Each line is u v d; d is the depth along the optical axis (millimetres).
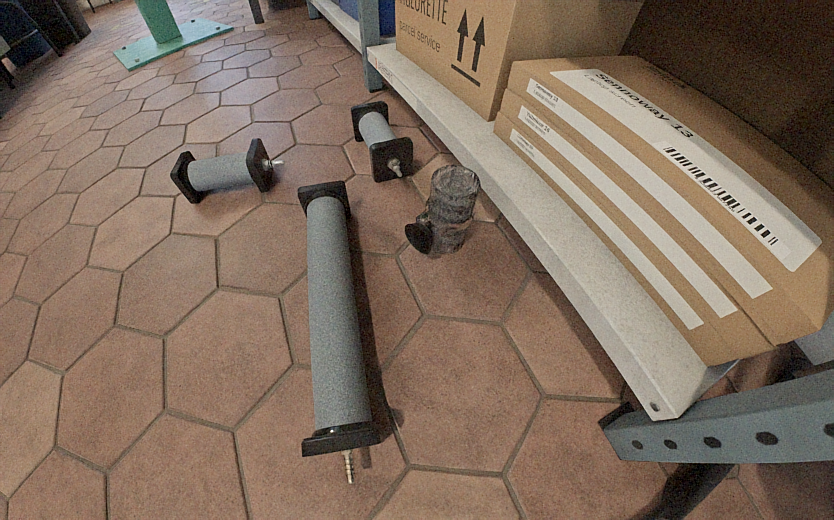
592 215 261
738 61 260
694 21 284
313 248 314
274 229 400
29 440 236
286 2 1223
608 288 233
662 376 191
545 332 316
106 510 212
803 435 99
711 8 260
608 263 247
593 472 237
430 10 376
